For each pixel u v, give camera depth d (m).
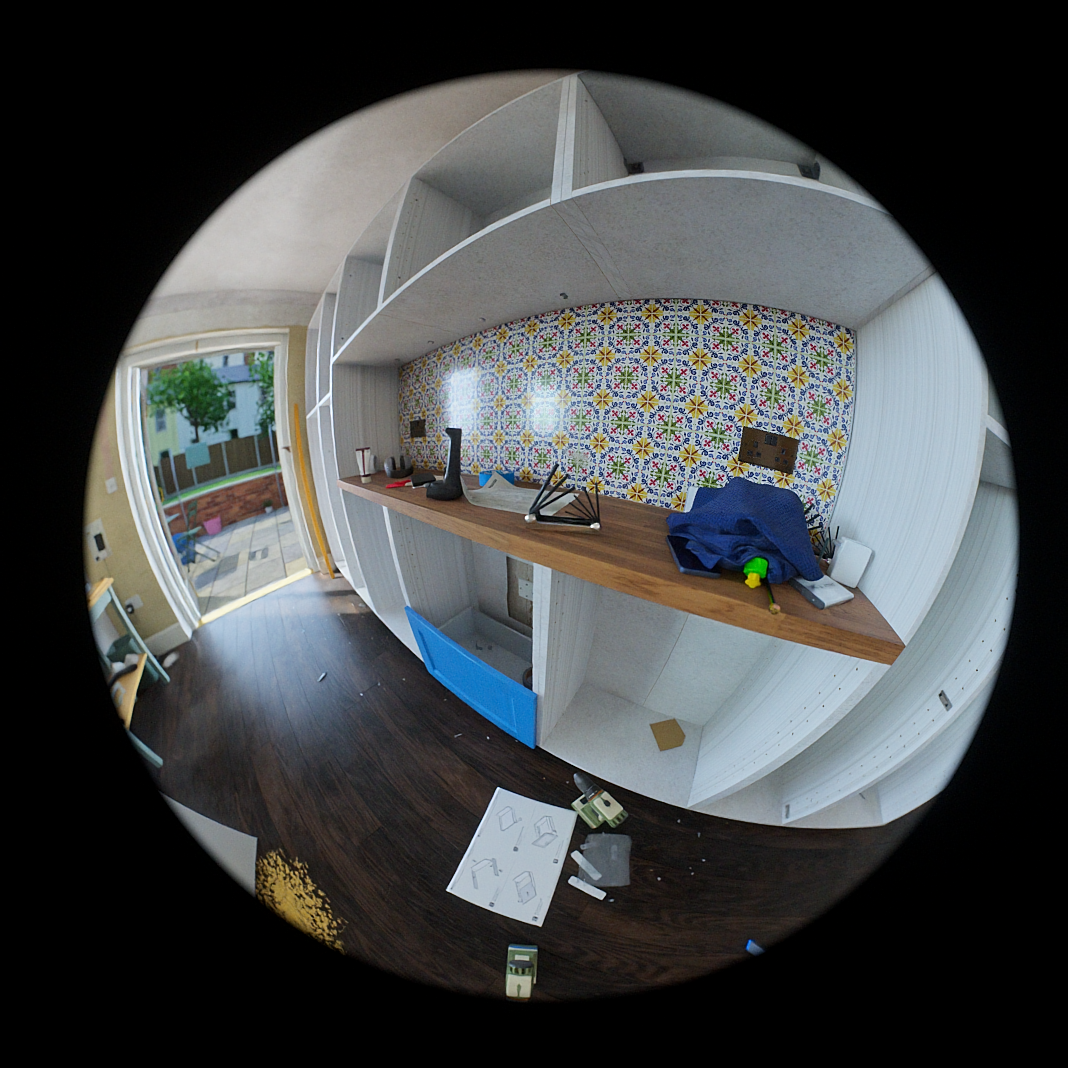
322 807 0.333
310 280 0.673
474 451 0.896
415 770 0.600
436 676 0.925
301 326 0.911
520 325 0.628
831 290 0.143
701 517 0.361
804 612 0.212
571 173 0.131
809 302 0.209
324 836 0.242
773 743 0.298
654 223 0.186
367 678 0.928
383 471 1.076
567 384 0.633
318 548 1.607
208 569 1.256
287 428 1.202
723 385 0.436
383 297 0.415
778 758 0.259
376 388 0.950
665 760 0.623
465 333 0.708
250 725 0.438
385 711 0.798
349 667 0.954
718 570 0.296
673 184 0.101
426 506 0.529
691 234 0.187
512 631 0.986
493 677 0.610
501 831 0.452
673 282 0.340
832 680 0.227
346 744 0.600
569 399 0.647
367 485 0.761
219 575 1.246
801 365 0.313
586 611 0.669
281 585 1.398
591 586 0.643
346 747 0.588
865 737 0.207
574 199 0.161
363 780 0.496
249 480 2.702
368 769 0.543
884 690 0.222
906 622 0.117
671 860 0.323
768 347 0.342
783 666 0.407
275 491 3.280
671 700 0.770
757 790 0.420
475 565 1.088
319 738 0.571
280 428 1.195
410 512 0.563
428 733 0.757
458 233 0.459
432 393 0.922
